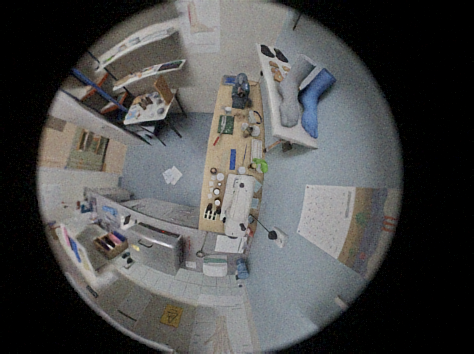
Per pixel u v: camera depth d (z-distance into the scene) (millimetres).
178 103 1269
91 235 496
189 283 530
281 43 257
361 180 93
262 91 767
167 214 972
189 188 1646
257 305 290
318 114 218
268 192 640
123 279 322
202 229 723
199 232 721
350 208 113
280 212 454
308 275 157
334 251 118
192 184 1650
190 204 1630
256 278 451
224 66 677
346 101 99
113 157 1683
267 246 482
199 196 1639
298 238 276
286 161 460
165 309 248
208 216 727
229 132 749
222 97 795
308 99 199
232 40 376
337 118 146
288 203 403
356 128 94
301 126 249
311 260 177
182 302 340
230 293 470
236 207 446
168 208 1171
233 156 754
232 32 301
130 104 1136
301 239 259
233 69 705
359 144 94
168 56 502
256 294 361
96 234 561
